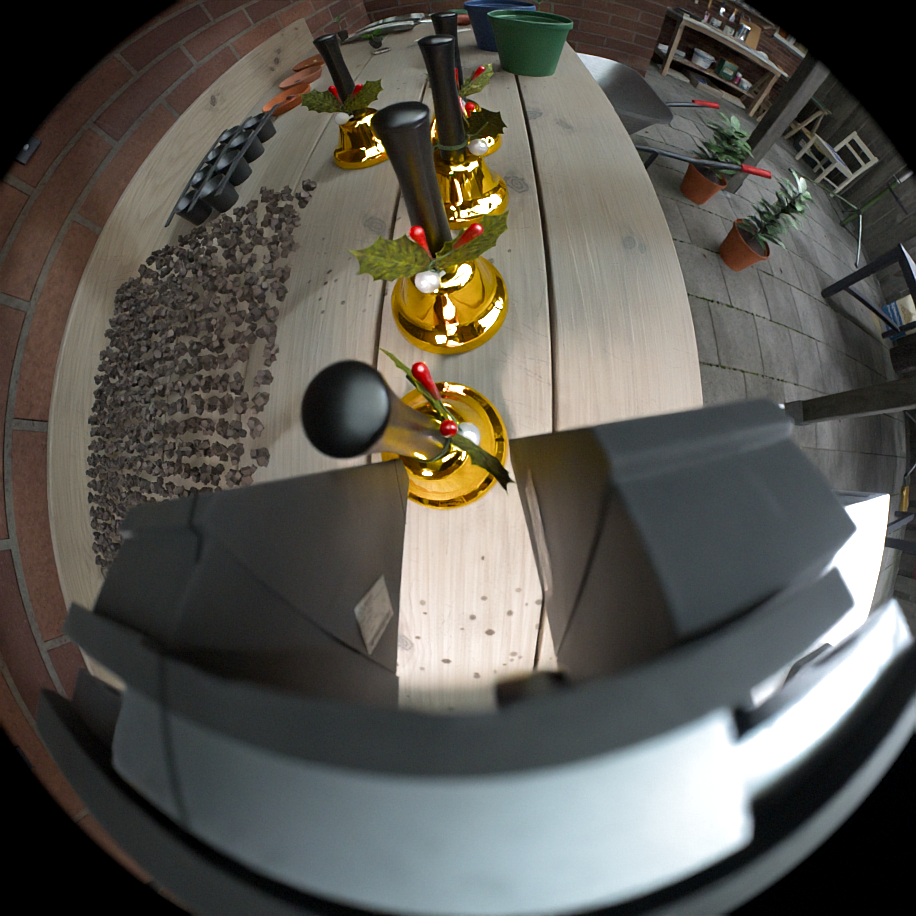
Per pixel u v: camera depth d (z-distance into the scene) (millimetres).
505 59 171
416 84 201
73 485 147
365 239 195
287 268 138
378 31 193
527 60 163
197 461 203
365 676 53
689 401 173
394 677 67
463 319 166
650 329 176
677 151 973
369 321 192
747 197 927
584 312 181
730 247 859
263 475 196
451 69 77
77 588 132
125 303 157
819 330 882
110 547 149
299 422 195
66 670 85
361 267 108
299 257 200
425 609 184
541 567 72
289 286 199
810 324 891
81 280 122
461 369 186
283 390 197
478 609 182
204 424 136
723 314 958
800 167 825
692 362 173
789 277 906
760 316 937
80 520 153
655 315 176
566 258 182
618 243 179
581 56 473
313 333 196
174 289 147
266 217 139
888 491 759
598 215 181
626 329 178
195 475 137
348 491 67
